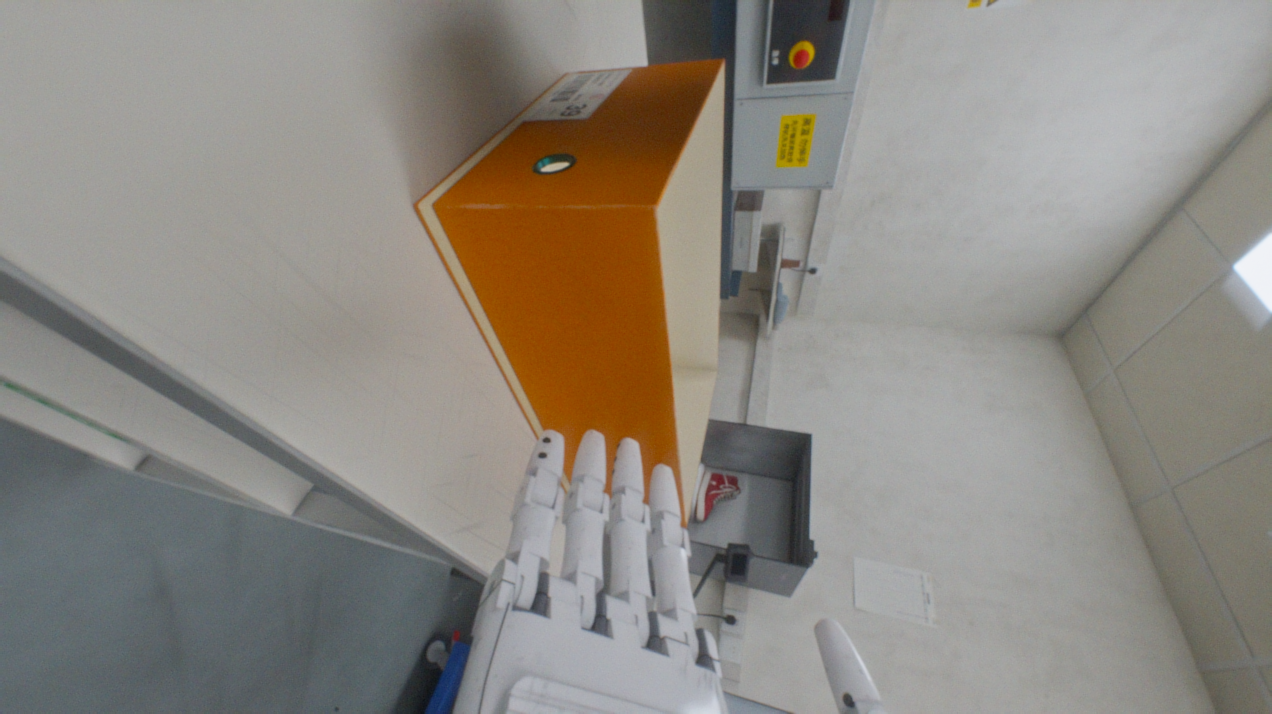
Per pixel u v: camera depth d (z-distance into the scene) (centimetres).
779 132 134.5
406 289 21.3
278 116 15.1
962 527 191.3
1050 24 150.8
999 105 171.6
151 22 11.9
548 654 10.6
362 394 19.7
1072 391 222.5
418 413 23.1
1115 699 150.6
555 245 20.4
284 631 99.9
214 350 14.1
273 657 98.2
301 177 16.1
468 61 23.6
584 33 36.0
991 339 249.4
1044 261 213.9
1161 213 185.5
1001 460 206.6
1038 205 195.4
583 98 28.3
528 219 19.7
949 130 182.3
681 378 54.1
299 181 16.0
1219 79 150.4
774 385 252.5
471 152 24.6
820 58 114.0
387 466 21.5
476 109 24.6
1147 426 182.9
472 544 29.3
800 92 124.9
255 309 15.1
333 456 18.6
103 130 11.3
